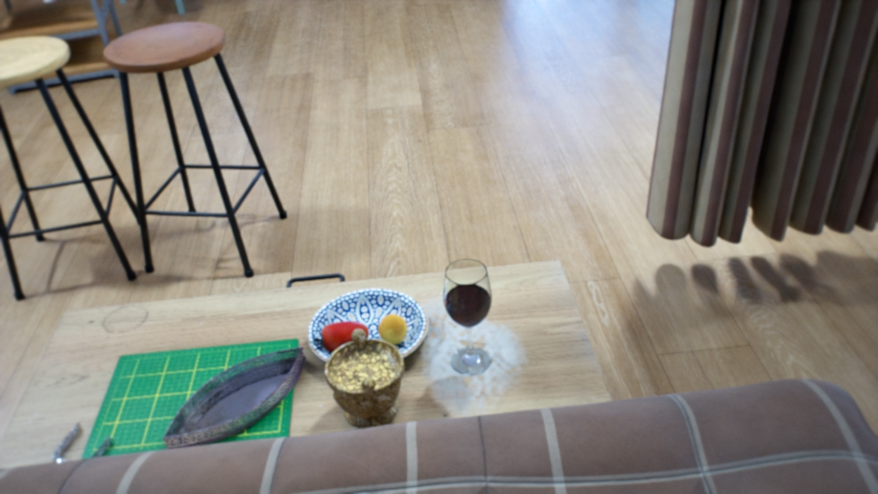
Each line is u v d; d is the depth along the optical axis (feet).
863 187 6.088
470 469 2.924
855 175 6.036
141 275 7.471
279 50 12.282
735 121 5.670
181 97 10.987
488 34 12.255
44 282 7.481
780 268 6.912
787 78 5.723
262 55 12.148
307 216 8.153
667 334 6.304
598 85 10.389
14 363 6.539
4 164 9.618
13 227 8.363
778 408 3.049
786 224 6.216
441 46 11.959
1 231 6.931
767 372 5.886
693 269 6.983
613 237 7.474
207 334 4.365
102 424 3.839
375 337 4.223
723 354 6.074
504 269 4.681
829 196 6.135
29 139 10.169
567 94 10.219
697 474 2.873
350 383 3.619
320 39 12.574
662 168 6.193
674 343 6.212
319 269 7.360
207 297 4.647
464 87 10.625
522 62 11.220
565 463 2.929
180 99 10.930
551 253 7.326
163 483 2.965
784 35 5.865
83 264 7.691
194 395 3.845
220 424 3.662
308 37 12.689
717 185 5.970
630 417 3.092
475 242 7.558
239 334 4.347
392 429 3.171
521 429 3.076
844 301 6.493
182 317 4.505
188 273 7.447
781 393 3.134
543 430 3.060
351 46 12.217
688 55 5.489
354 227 7.920
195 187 8.822
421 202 8.234
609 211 7.852
